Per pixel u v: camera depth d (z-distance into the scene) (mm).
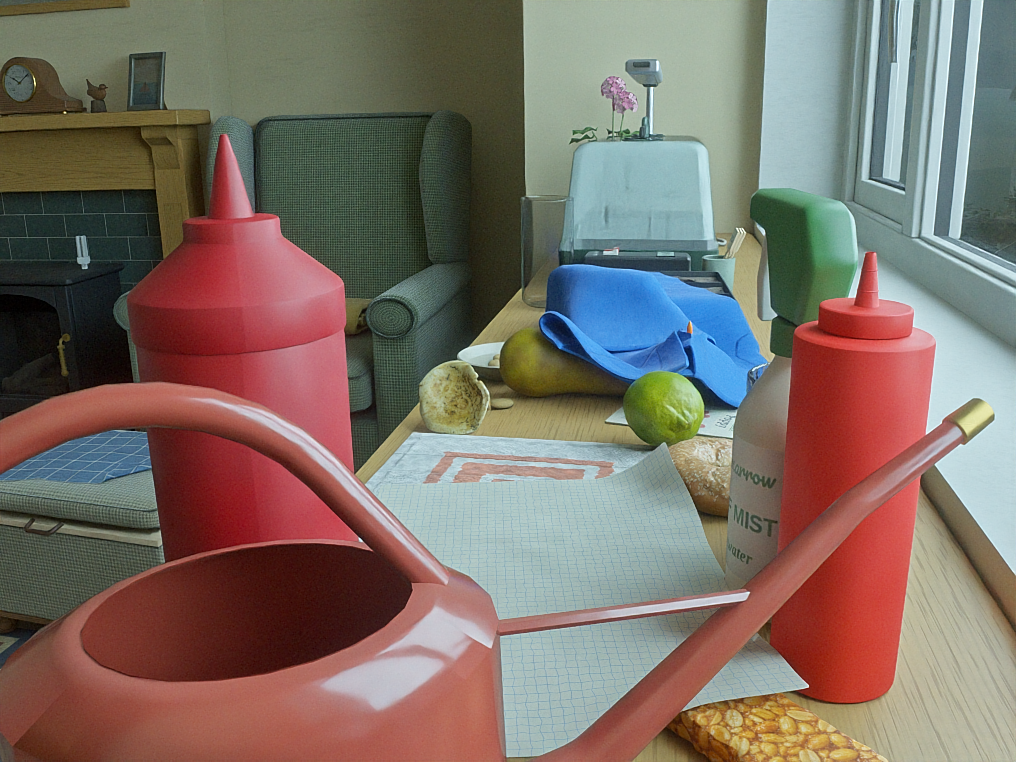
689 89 1897
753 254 1646
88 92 2680
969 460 599
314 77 2825
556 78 1937
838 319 353
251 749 204
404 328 2143
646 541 529
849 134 1761
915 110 1276
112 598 279
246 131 2760
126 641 286
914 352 341
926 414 357
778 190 446
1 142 2826
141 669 292
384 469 648
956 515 545
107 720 208
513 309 1201
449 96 2770
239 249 320
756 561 440
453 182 2584
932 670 406
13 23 2807
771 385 428
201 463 321
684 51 1878
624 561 505
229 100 2880
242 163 2727
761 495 430
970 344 903
